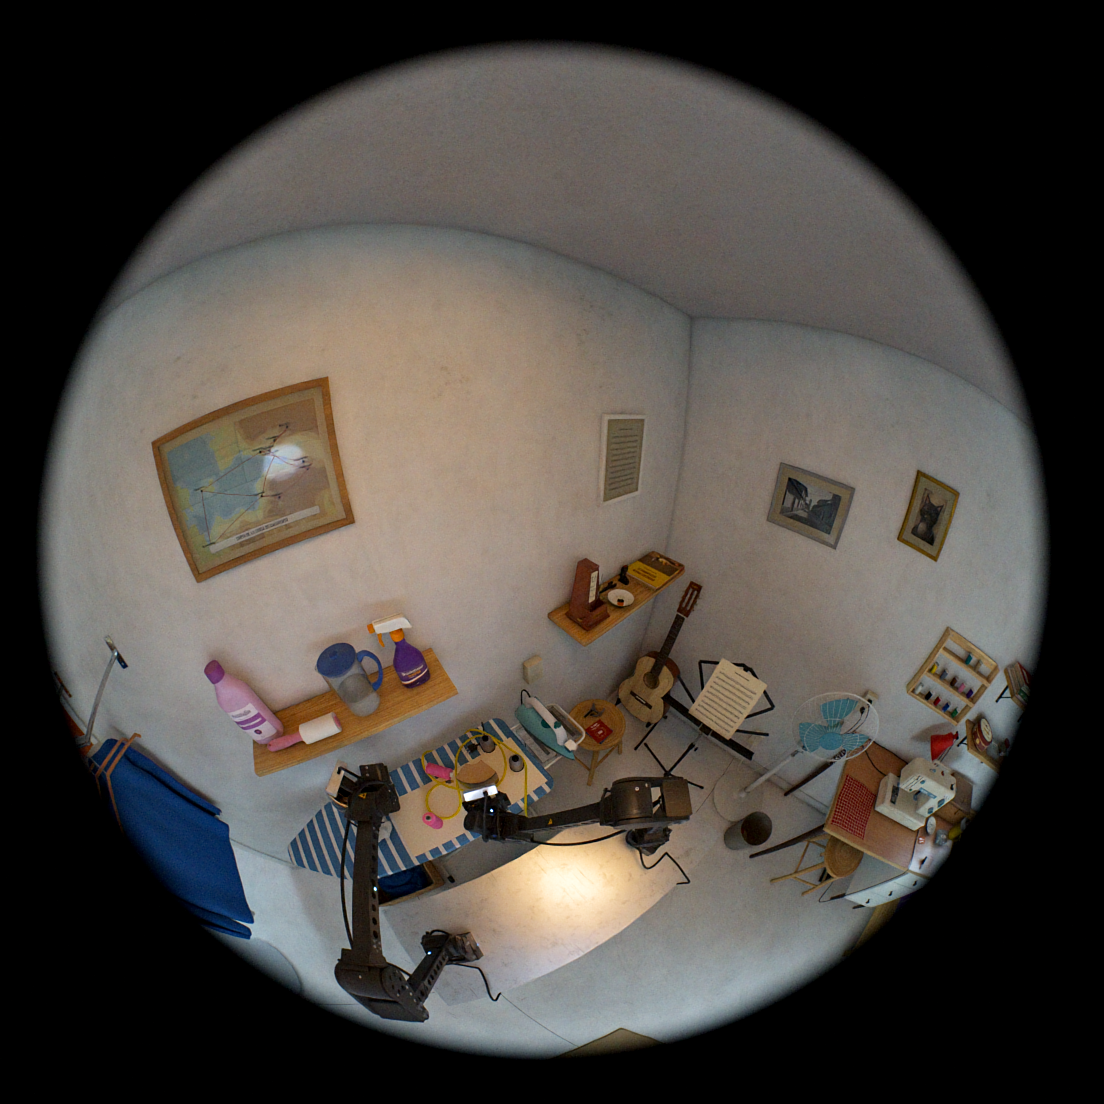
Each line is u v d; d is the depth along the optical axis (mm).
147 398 148
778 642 1138
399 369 493
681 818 315
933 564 453
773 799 1089
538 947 297
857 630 787
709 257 442
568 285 621
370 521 581
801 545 964
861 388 560
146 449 183
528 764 860
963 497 289
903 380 394
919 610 518
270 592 469
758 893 571
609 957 459
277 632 499
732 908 552
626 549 1289
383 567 638
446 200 279
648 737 1697
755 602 1209
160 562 260
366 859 262
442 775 773
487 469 721
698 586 1419
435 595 761
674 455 1274
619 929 334
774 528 1052
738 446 1077
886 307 224
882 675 670
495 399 656
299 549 492
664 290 743
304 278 279
